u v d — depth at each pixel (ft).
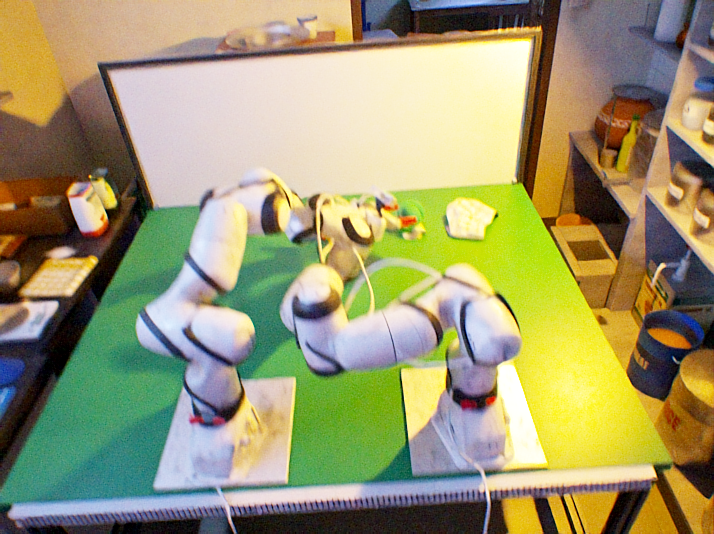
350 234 4.653
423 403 4.414
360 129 6.716
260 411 4.455
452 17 19.441
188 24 8.577
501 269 5.784
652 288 7.764
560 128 9.718
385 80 6.347
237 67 6.200
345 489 3.902
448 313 3.613
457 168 7.093
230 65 6.183
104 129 9.661
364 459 4.076
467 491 3.841
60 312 5.688
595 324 5.044
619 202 7.885
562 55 8.919
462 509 6.535
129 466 4.153
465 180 7.208
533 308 5.271
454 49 6.151
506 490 3.862
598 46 8.831
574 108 9.487
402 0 19.080
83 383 4.865
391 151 6.914
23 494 4.014
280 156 6.908
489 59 6.232
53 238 6.872
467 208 6.586
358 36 8.706
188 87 6.323
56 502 3.961
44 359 5.146
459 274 3.713
